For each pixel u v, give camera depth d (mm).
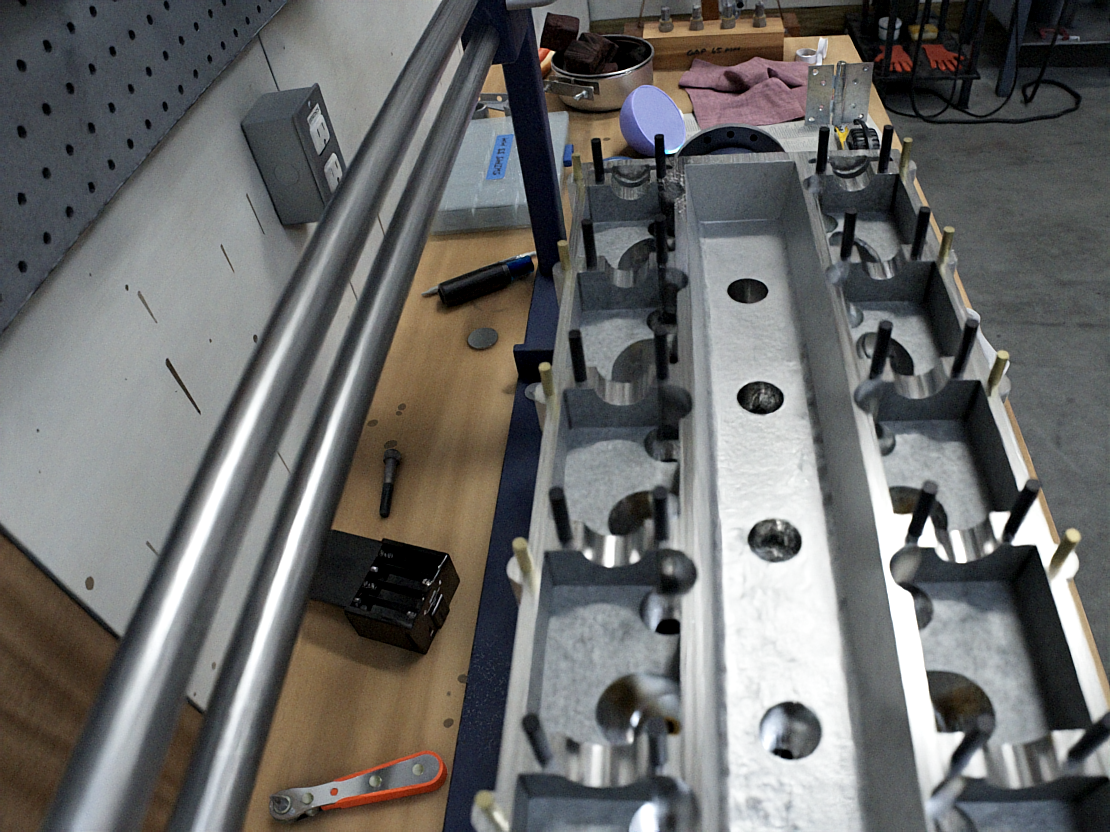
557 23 1170
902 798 274
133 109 470
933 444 396
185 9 520
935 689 327
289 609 266
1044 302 2067
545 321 855
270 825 543
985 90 2895
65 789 174
